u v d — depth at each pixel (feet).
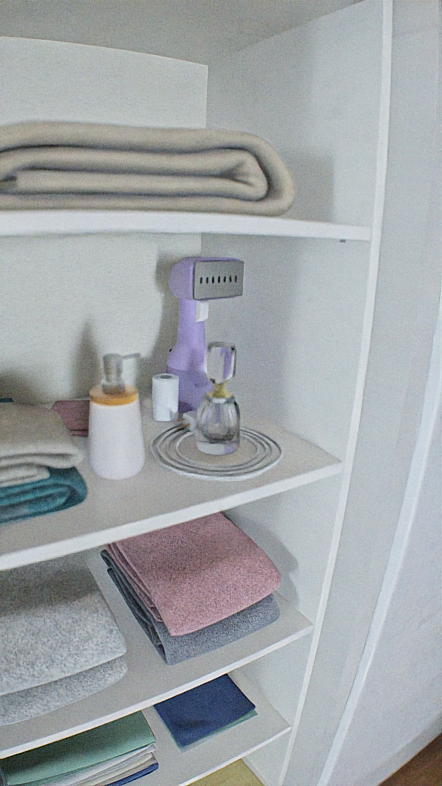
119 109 2.612
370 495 2.322
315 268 2.327
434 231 1.861
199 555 2.720
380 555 2.397
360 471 2.361
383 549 2.393
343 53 1.897
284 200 1.932
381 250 2.046
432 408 2.112
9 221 1.257
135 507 1.907
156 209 1.613
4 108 2.279
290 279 2.497
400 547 2.371
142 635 2.598
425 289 1.932
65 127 1.374
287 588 2.919
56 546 1.651
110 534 1.760
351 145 1.987
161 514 1.870
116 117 2.620
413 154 1.802
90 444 2.082
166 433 2.604
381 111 1.816
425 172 1.775
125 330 3.098
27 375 2.839
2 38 2.129
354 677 2.789
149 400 3.071
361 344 2.157
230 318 3.027
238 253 2.849
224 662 2.439
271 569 2.672
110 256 2.891
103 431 2.021
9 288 2.626
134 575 2.619
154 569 2.570
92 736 2.493
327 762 3.127
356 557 2.456
